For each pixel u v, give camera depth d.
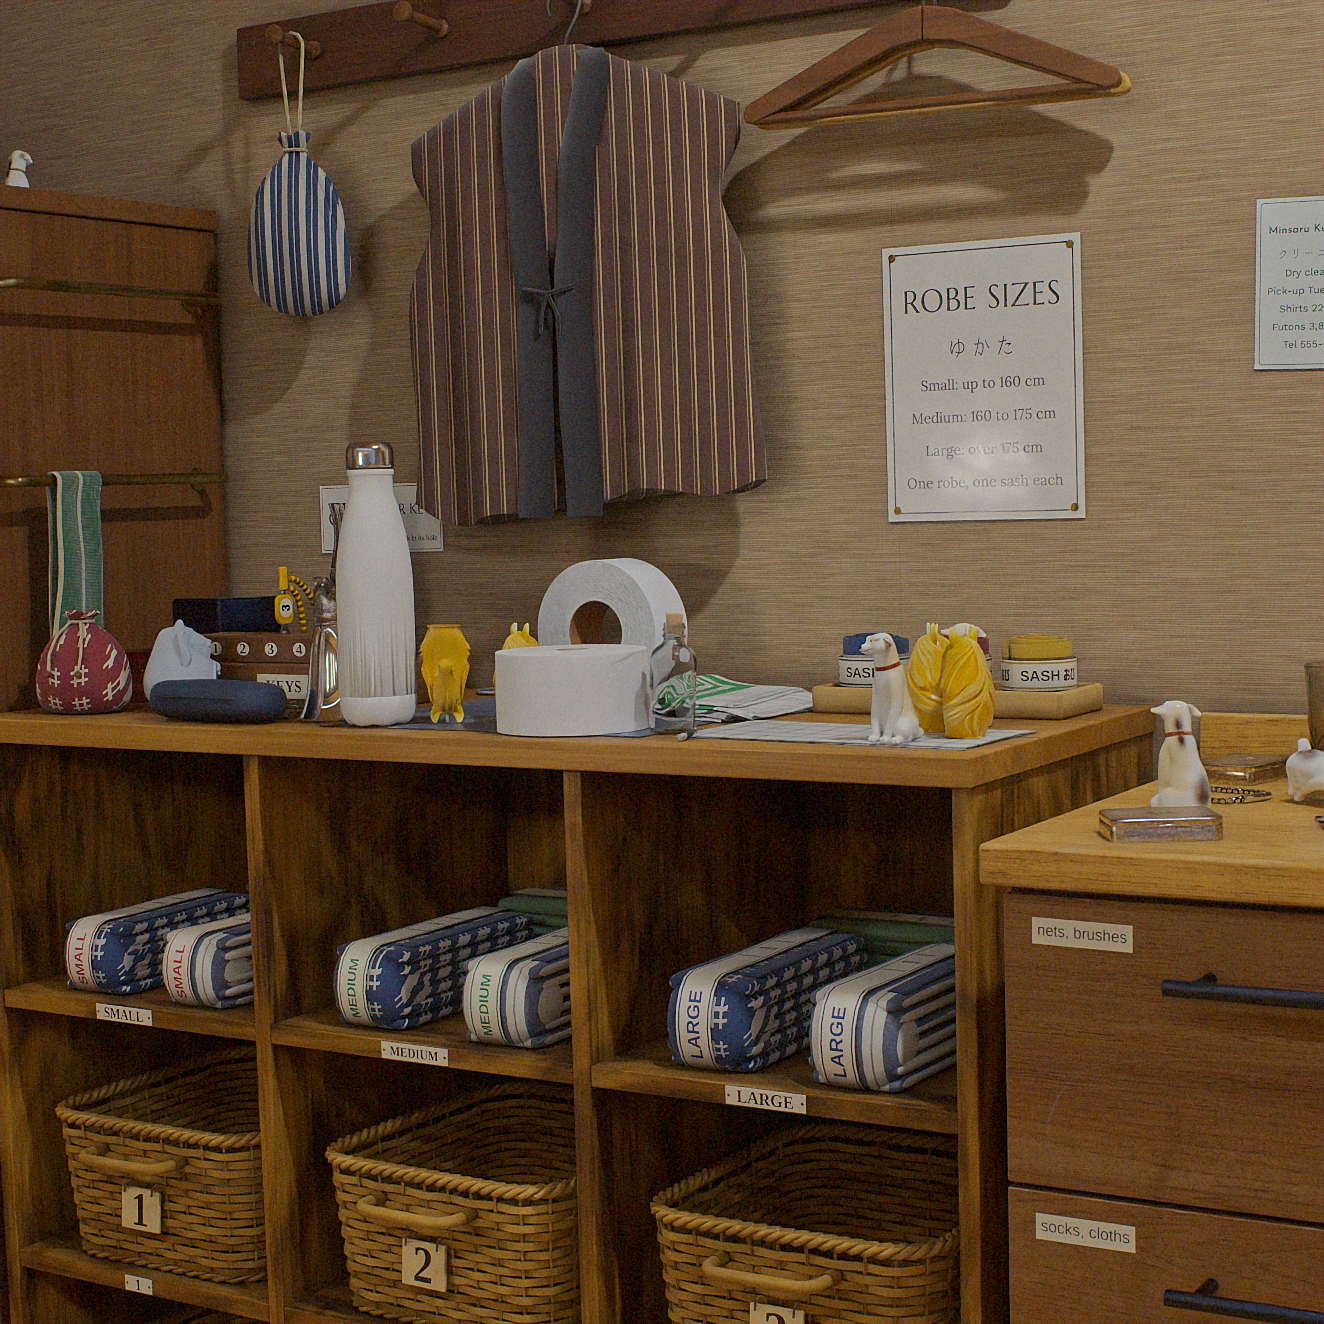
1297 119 1.971
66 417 2.424
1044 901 1.626
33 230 2.380
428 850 2.332
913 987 1.844
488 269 2.321
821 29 2.203
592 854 1.941
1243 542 2.026
